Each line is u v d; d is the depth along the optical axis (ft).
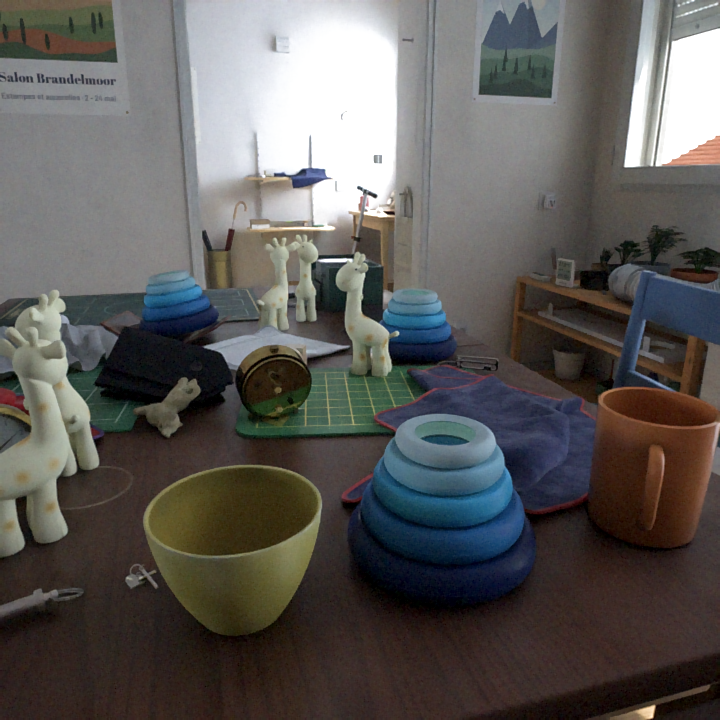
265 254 16.658
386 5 15.662
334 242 17.090
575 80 8.678
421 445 1.207
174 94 7.329
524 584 1.255
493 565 1.176
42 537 1.378
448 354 2.805
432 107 8.192
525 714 0.974
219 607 1.022
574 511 1.533
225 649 1.078
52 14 6.753
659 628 1.129
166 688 0.993
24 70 6.833
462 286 9.126
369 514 1.262
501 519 1.217
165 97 7.312
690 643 1.091
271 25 15.064
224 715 0.943
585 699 1.004
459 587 1.146
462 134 8.453
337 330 3.379
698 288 2.973
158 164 7.504
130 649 1.076
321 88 15.816
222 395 2.332
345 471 1.743
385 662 1.050
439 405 2.154
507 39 8.236
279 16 15.054
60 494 1.608
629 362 3.478
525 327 9.636
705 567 1.308
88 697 0.974
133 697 0.975
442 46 8.033
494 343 9.564
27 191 7.195
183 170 7.603
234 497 1.275
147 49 7.113
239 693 0.985
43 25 6.760
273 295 3.278
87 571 1.291
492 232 9.006
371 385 2.439
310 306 3.564
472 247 8.987
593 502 1.462
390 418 2.080
